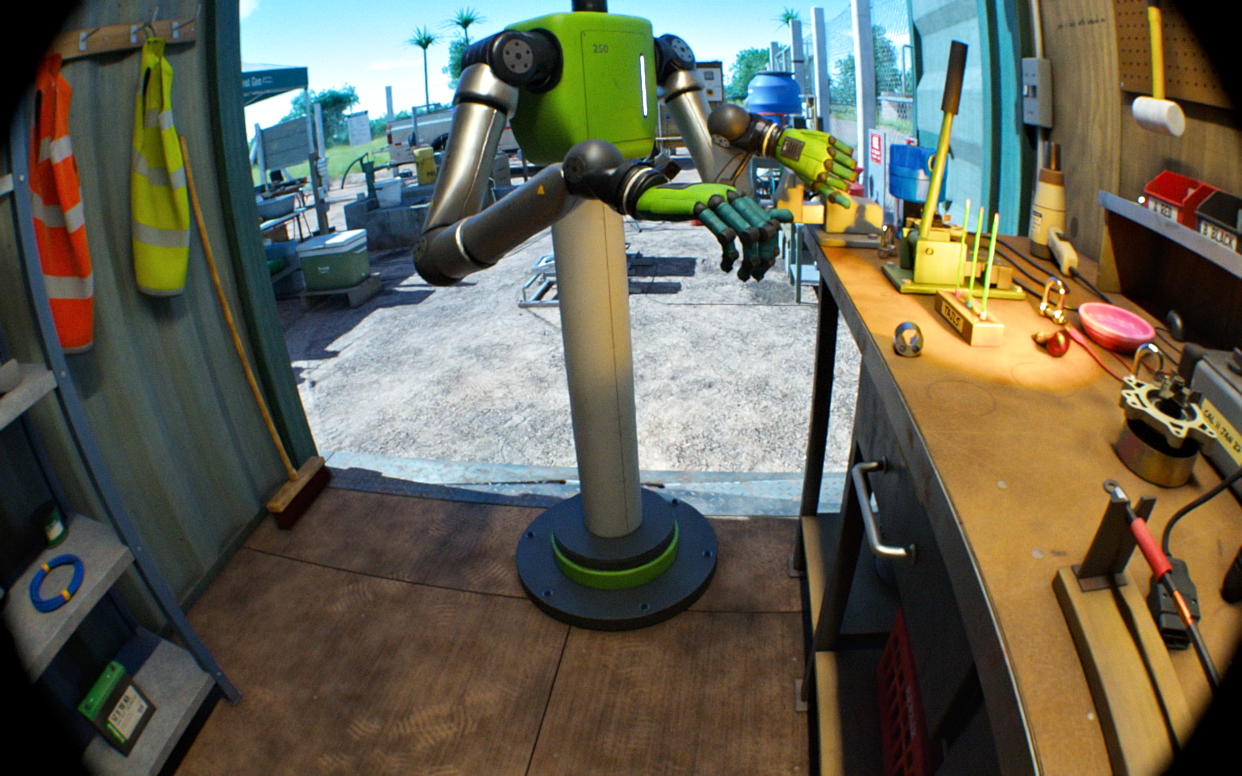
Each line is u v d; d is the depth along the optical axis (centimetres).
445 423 238.9
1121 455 38.4
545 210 71.3
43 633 61.0
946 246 74.4
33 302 64.3
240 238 162.4
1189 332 61.6
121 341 119.4
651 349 291.7
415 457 216.8
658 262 429.1
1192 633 15.8
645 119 112.0
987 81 133.1
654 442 217.8
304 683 121.0
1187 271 63.4
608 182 64.1
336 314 382.4
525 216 73.0
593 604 142.4
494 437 227.2
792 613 140.0
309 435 205.0
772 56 995.2
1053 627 26.1
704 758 105.2
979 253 80.6
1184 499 32.0
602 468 141.8
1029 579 29.9
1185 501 31.8
